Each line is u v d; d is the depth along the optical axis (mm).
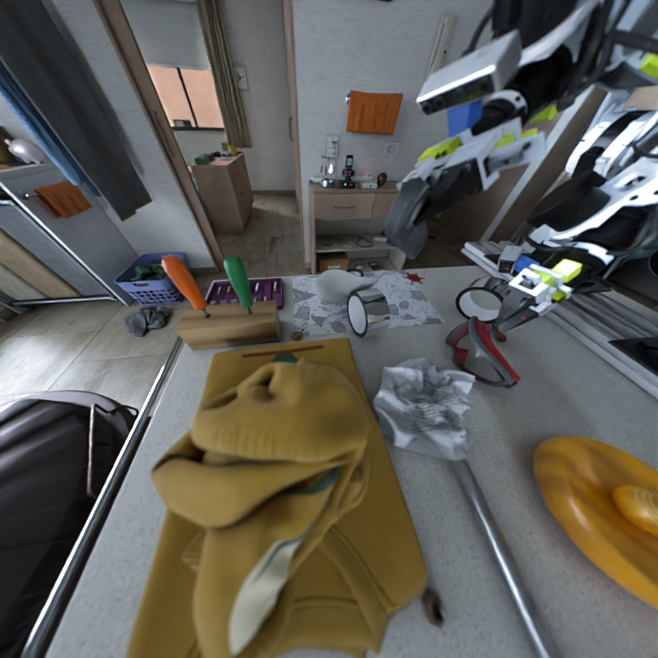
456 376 338
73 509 283
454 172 210
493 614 193
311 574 191
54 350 1271
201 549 177
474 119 211
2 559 234
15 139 1073
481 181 204
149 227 1566
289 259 2198
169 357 441
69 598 250
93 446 324
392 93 1158
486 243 731
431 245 2555
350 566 192
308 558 198
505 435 307
